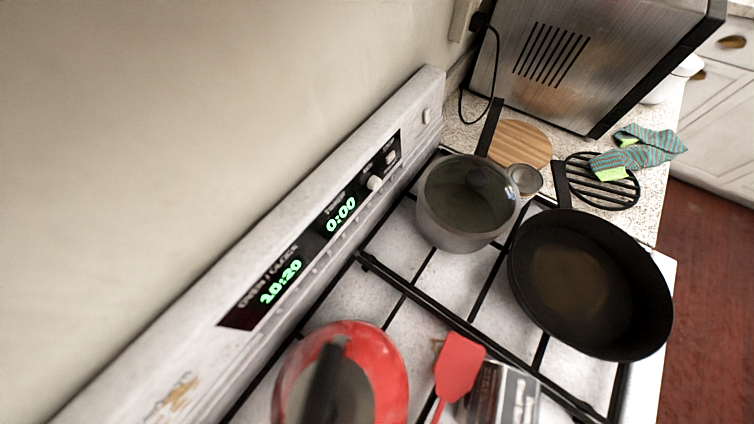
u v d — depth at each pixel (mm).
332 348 216
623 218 546
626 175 570
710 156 1468
